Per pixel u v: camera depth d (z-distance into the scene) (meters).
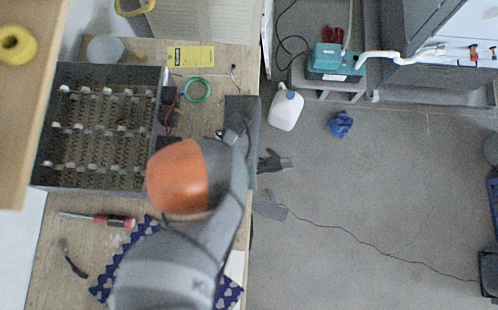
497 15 1.239
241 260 0.832
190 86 0.947
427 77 1.766
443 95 1.903
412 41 1.557
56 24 0.489
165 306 0.385
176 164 0.507
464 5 1.201
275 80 1.901
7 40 0.472
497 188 1.775
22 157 0.439
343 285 1.640
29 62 0.473
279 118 1.685
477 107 1.857
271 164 1.770
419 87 1.911
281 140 1.814
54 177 0.870
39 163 0.806
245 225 0.856
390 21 1.823
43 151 0.818
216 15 1.196
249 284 1.629
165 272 0.411
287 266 1.655
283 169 1.761
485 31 1.334
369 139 1.830
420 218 1.731
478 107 1.856
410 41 1.574
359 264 1.666
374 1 2.048
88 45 0.934
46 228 0.840
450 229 1.721
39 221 0.837
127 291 0.401
